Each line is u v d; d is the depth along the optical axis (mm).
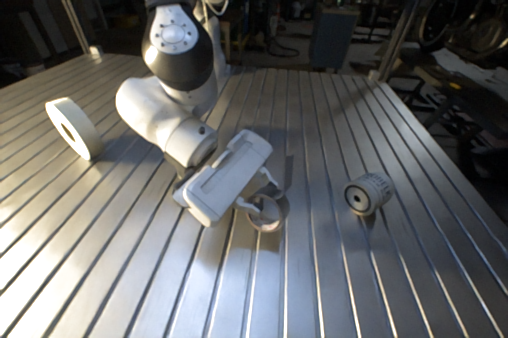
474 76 1990
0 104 765
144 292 357
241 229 448
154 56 302
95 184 517
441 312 354
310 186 546
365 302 360
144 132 376
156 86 398
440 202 529
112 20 5140
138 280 367
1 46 2251
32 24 3063
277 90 963
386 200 465
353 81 1113
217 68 999
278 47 4590
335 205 506
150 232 433
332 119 810
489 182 1826
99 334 312
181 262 393
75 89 873
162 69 308
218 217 329
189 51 301
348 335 326
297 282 377
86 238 417
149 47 302
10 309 329
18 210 459
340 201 515
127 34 4757
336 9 2854
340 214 488
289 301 355
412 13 922
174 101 391
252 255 421
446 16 2316
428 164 634
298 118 792
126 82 378
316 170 591
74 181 522
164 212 469
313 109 849
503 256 432
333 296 364
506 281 397
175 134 361
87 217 450
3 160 562
